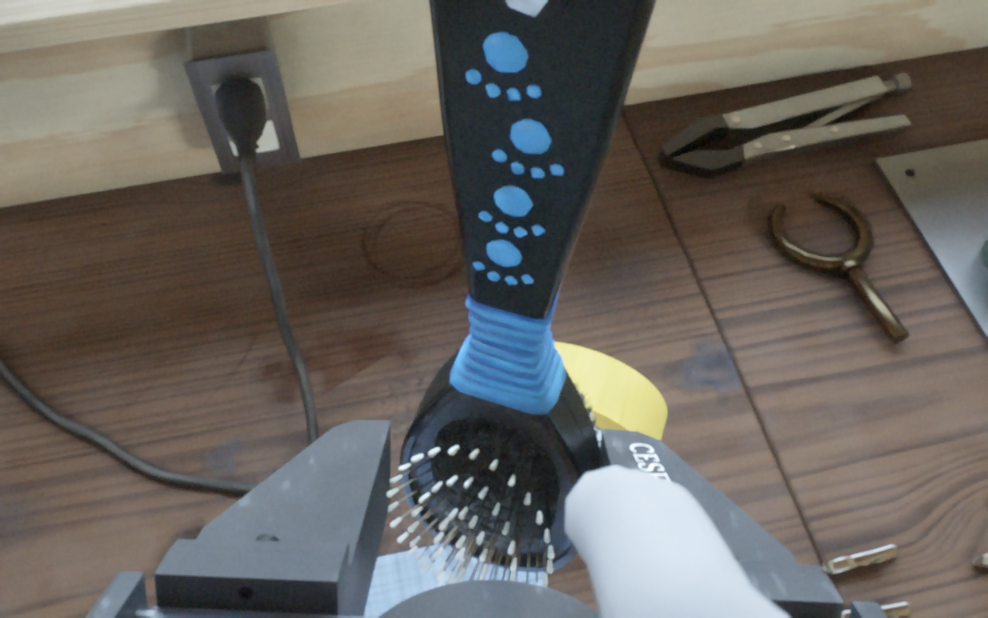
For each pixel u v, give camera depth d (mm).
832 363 608
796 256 646
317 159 711
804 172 703
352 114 683
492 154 153
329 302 635
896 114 725
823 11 702
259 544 171
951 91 753
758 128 714
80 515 549
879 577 528
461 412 226
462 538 231
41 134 632
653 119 735
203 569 162
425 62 655
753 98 749
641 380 488
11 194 674
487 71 140
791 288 642
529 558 265
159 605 163
